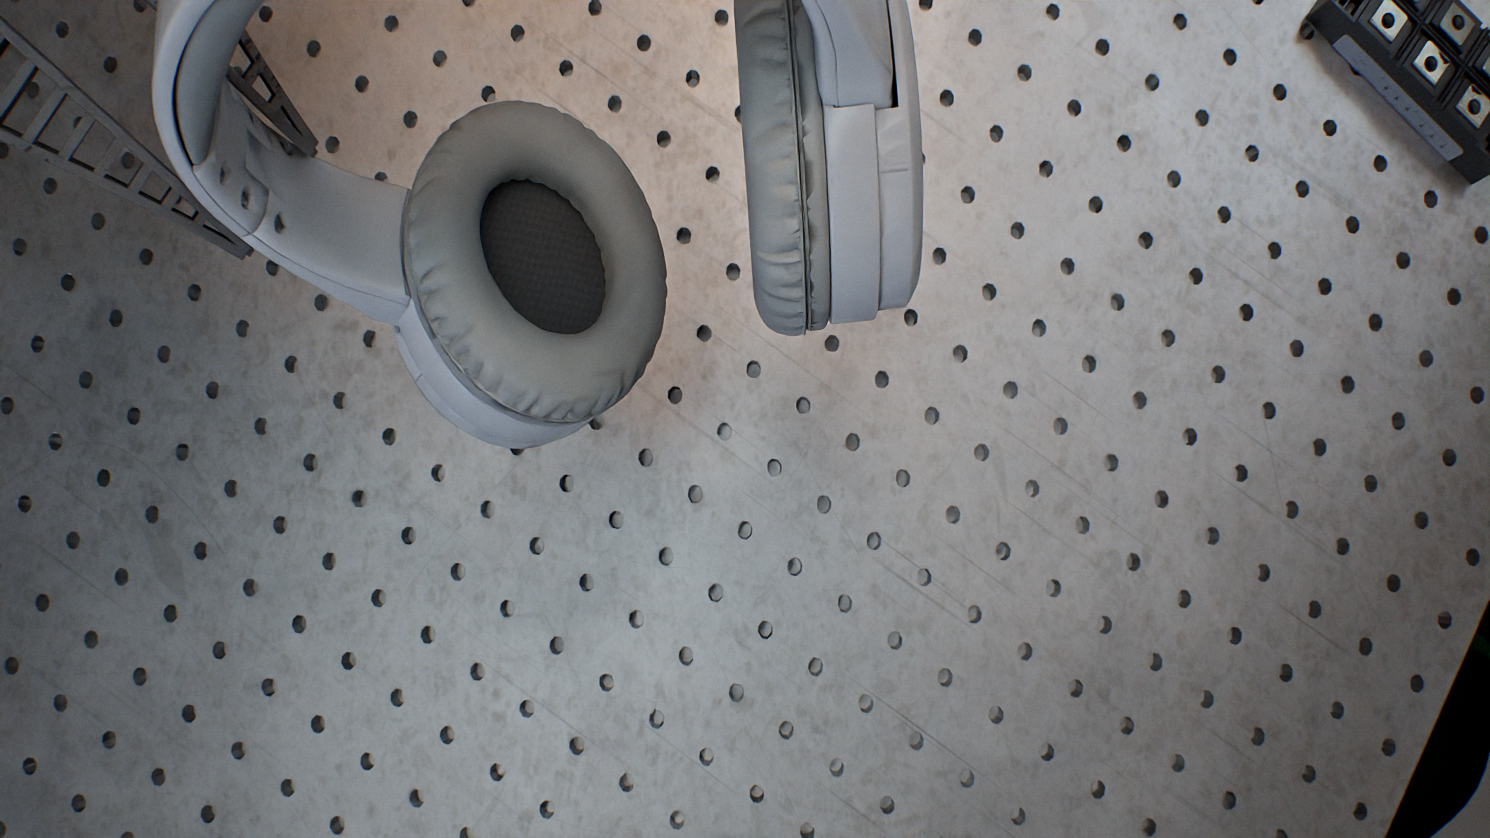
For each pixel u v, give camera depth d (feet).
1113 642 1.905
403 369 1.933
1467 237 1.930
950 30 1.951
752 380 1.928
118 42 1.960
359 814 1.902
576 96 1.950
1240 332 1.926
